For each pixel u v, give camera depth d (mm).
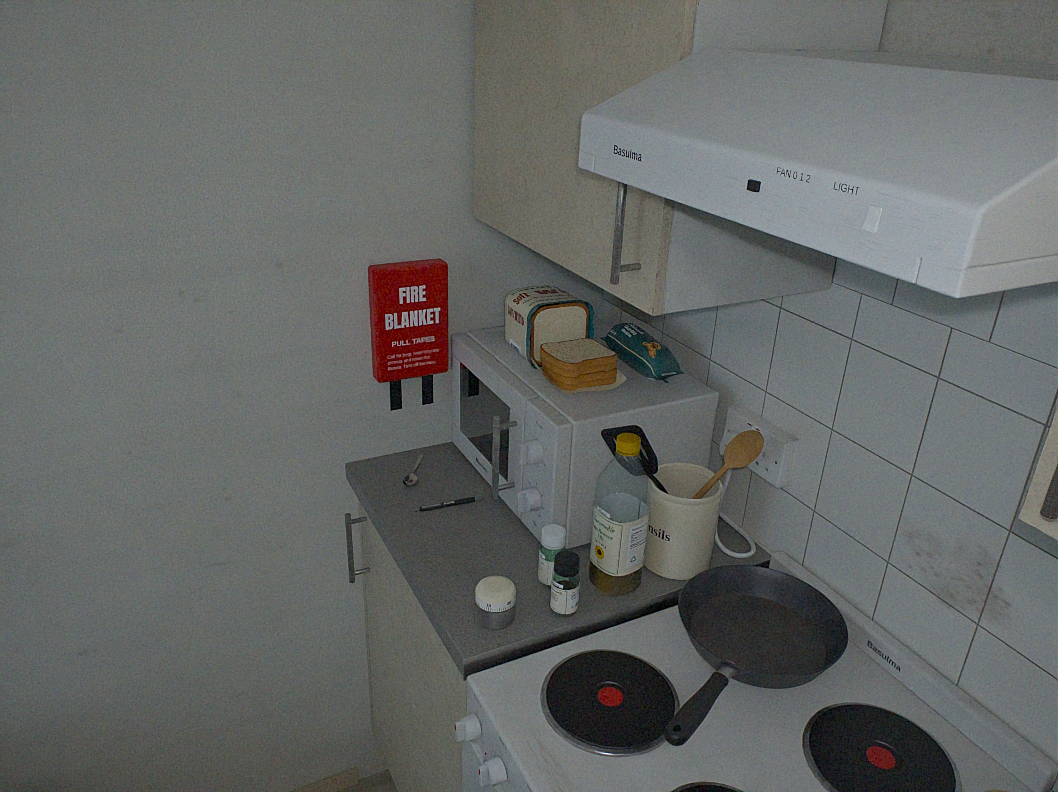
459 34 1444
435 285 1570
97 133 1252
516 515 1529
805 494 1353
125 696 1660
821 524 1332
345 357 1588
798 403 1333
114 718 1669
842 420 1256
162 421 1473
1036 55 921
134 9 1212
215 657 1722
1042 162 537
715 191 738
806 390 1313
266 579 1704
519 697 1150
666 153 791
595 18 1099
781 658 1222
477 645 1214
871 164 609
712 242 1092
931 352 1097
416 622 1470
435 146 1504
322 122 1397
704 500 1307
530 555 1419
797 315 1303
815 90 750
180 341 1432
